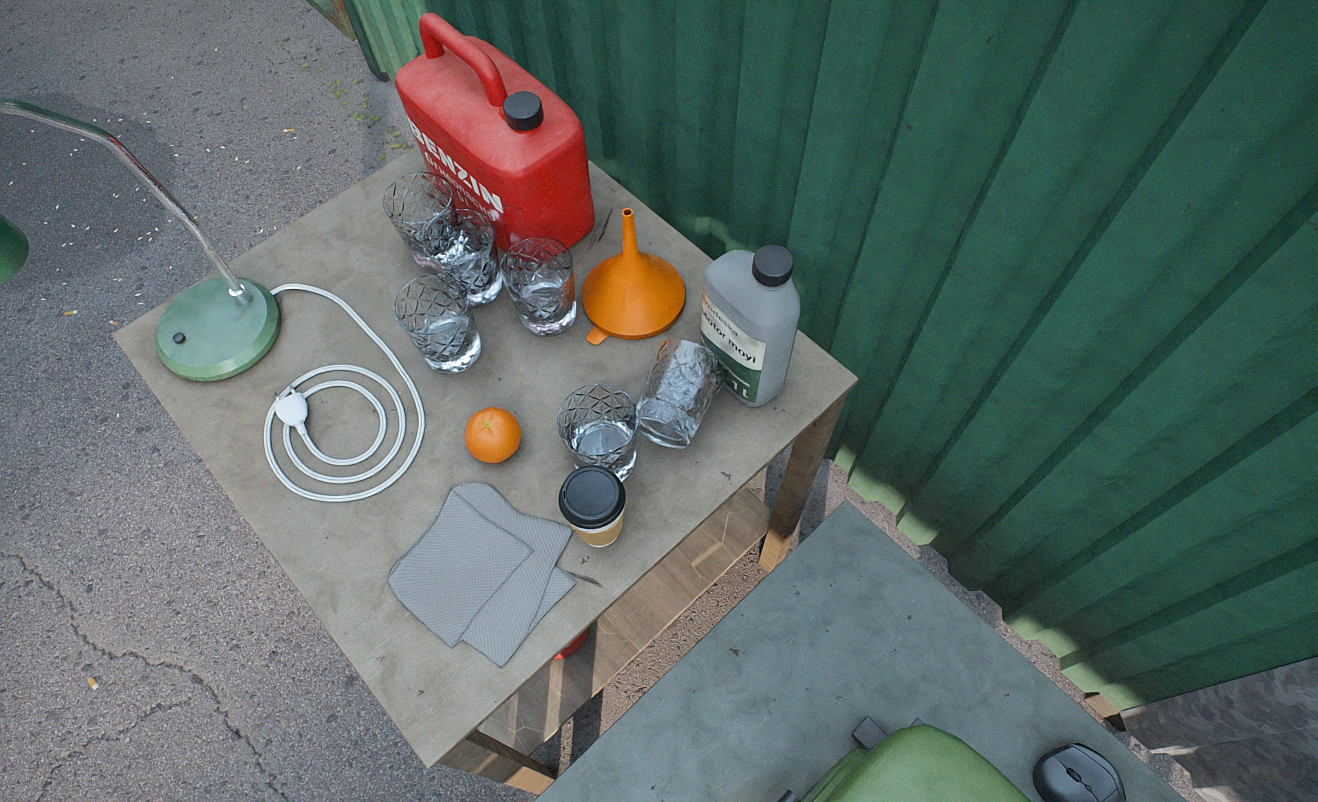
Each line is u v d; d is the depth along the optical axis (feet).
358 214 3.661
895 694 3.569
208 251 3.060
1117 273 2.754
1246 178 2.299
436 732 2.618
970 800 2.502
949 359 3.760
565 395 3.195
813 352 3.262
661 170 4.768
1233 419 2.845
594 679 4.447
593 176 3.737
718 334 2.919
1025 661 3.622
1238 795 4.201
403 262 3.526
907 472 4.823
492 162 3.013
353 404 3.198
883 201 3.406
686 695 3.587
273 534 2.950
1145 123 2.419
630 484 3.010
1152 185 2.460
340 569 2.882
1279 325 2.436
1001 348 3.518
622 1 3.906
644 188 4.940
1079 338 3.065
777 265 2.505
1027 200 2.845
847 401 4.764
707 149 4.226
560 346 3.303
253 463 3.087
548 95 3.121
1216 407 2.867
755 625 3.725
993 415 3.757
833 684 3.595
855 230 3.763
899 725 3.509
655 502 2.974
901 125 3.067
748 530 4.829
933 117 2.927
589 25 4.260
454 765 2.836
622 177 5.201
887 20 2.879
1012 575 4.656
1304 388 2.569
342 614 2.806
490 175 3.054
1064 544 4.080
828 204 3.714
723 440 3.086
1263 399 2.705
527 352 3.293
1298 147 2.150
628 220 2.957
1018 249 3.056
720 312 2.795
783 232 4.218
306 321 3.391
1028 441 3.780
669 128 4.415
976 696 3.557
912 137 3.062
